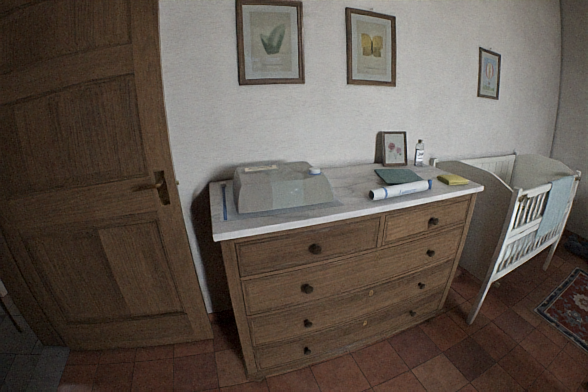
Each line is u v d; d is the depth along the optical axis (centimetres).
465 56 144.3
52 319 111.8
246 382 119.0
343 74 127.2
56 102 81.2
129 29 80.9
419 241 110.4
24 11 61.8
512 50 155.4
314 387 115.2
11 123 76.2
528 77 171.5
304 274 97.0
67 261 105.0
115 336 127.2
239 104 118.6
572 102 184.1
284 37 111.9
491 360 110.8
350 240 97.6
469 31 138.2
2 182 82.4
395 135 142.2
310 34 115.1
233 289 90.0
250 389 114.8
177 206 112.1
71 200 96.5
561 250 192.0
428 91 145.4
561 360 92.7
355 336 123.3
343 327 116.7
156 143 100.2
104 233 106.9
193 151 120.1
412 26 127.0
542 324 122.0
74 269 107.4
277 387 116.0
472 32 139.2
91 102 86.4
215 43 105.1
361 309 115.7
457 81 149.3
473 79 152.8
